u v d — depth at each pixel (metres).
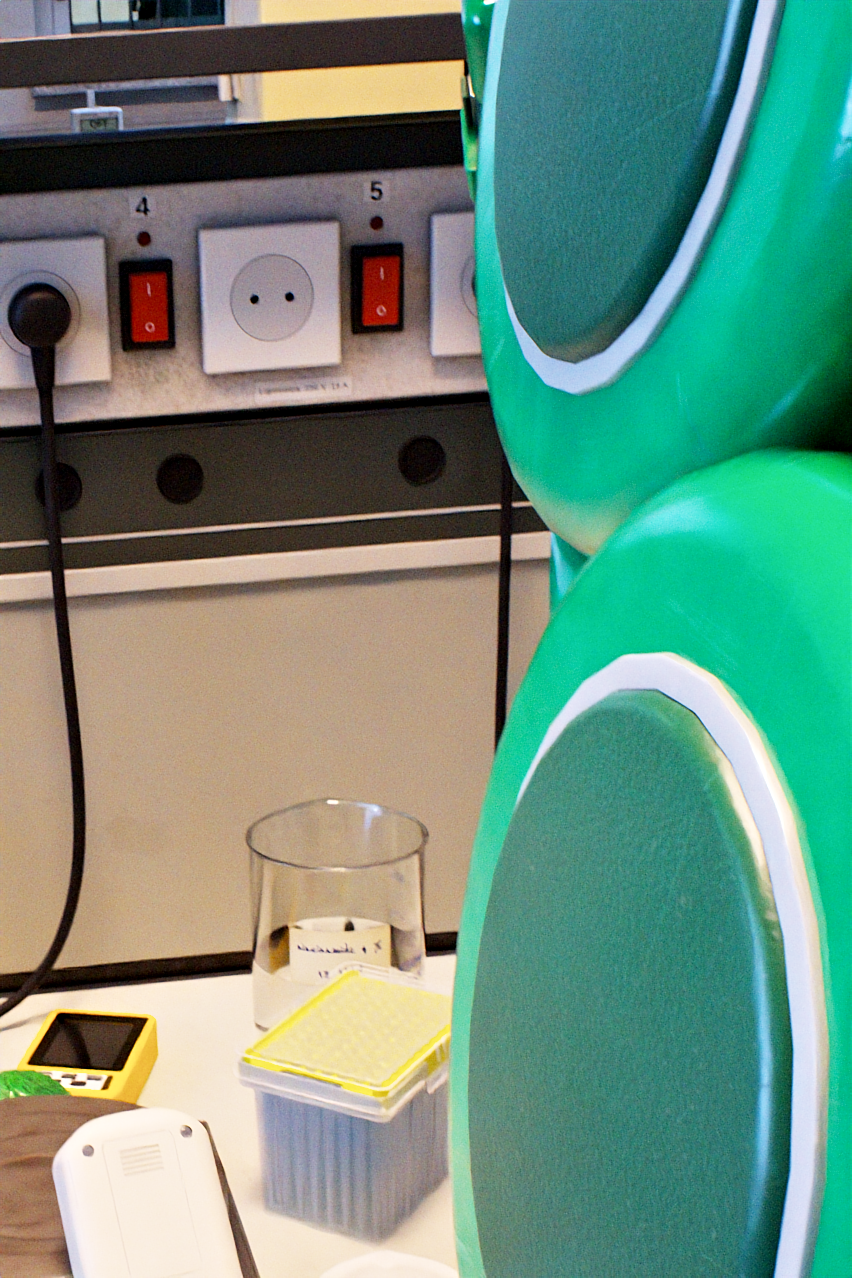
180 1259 0.768
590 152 0.152
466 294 1.203
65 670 1.234
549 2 0.163
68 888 1.284
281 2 1.480
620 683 0.142
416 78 1.508
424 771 1.327
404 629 1.291
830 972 0.112
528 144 0.167
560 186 0.158
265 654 1.288
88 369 1.196
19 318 1.154
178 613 1.272
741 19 0.131
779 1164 0.114
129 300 1.190
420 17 1.068
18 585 1.250
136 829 1.320
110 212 1.175
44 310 1.152
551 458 0.166
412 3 1.489
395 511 1.261
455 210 1.195
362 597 1.281
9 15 4.925
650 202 0.142
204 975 1.363
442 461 1.251
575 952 0.141
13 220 1.171
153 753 1.303
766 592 0.122
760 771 0.120
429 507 1.262
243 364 1.204
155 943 1.350
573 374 0.160
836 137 0.122
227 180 1.177
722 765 0.124
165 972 1.361
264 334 1.199
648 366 0.147
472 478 1.259
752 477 0.130
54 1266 0.806
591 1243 0.135
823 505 0.121
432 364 1.225
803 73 0.125
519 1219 0.149
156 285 1.179
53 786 1.304
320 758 1.316
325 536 1.262
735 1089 0.117
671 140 0.139
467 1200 0.171
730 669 0.127
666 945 0.126
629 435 0.150
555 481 0.165
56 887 1.328
